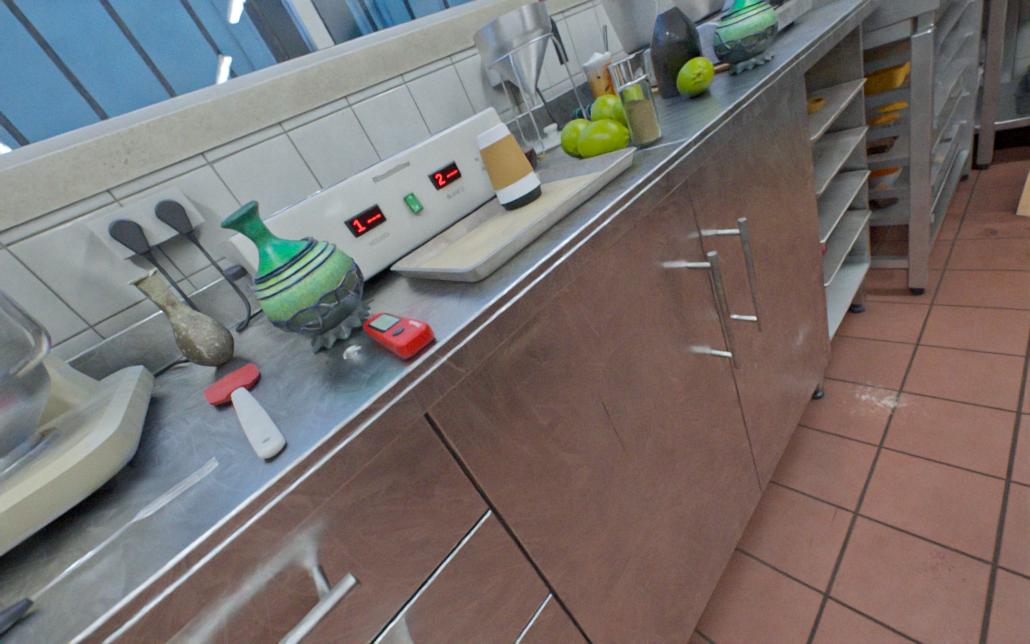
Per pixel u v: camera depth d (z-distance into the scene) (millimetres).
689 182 565
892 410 1054
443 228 627
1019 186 1541
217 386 454
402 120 962
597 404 490
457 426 369
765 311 773
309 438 287
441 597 378
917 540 821
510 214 574
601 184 495
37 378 374
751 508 833
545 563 462
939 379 1068
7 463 357
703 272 614
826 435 1070
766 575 876
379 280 590
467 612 399
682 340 596
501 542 417
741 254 686
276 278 384
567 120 1245
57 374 501
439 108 1016
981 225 1457
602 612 542
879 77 1278
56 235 643
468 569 394
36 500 315
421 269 461
